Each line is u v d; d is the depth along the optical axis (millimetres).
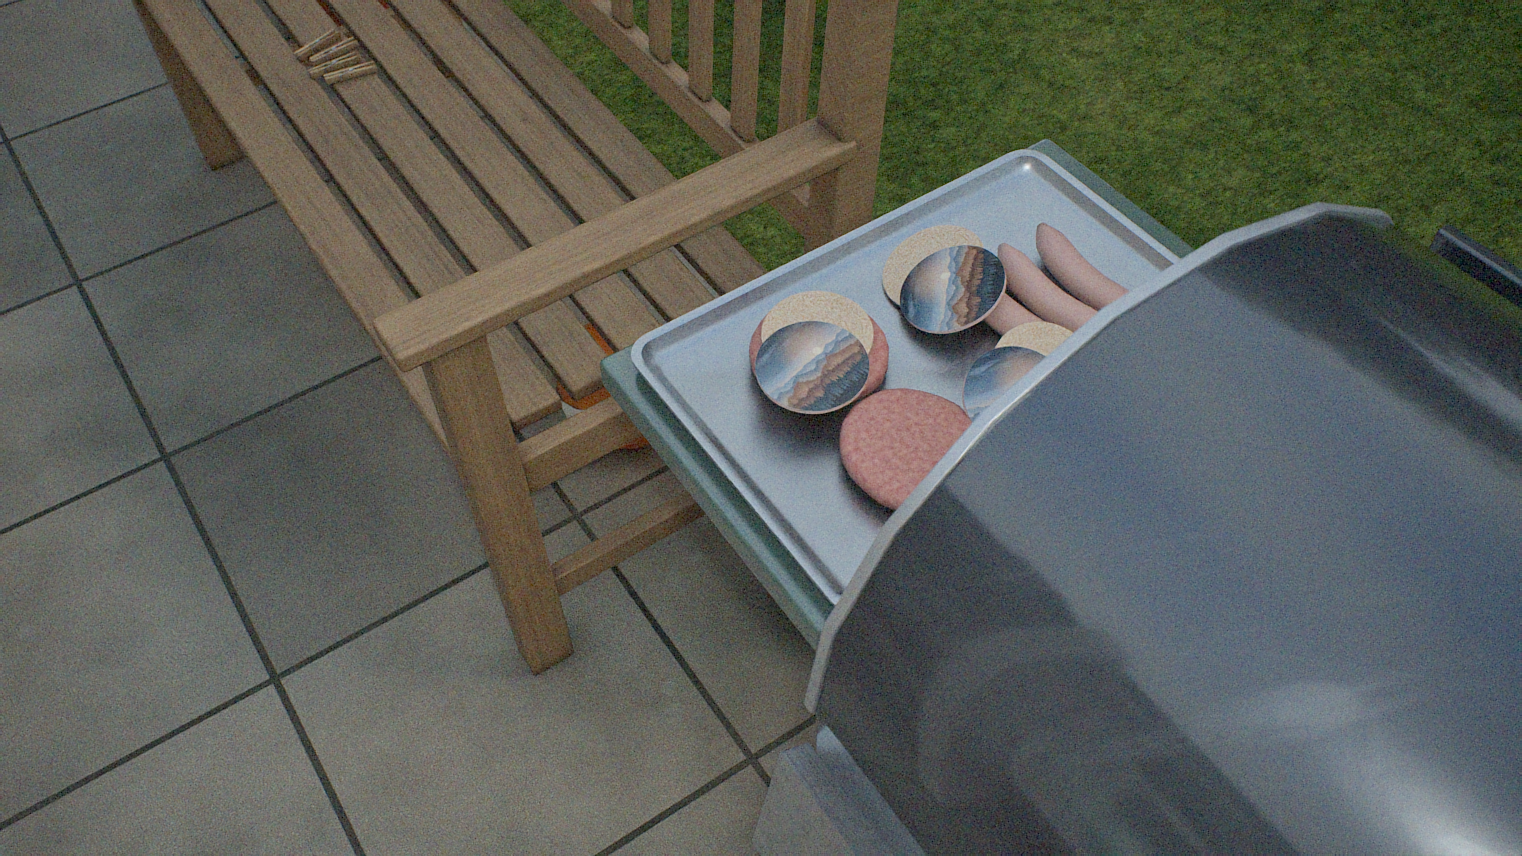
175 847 1629
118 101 2572
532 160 1766
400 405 2061
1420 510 577
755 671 1747
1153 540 603
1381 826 528
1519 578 554
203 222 2345
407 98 1869
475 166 1760
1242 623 575
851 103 1382
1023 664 622
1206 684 575
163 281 2255
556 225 1682
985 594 640
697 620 1799
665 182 1726
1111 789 591
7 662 1801
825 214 1500
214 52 1940
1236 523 594
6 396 2103
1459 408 608
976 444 658
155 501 1962
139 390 2101
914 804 698
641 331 1561
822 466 879
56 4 2785
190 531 1925
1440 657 543
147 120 2532
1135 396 636
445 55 1917
